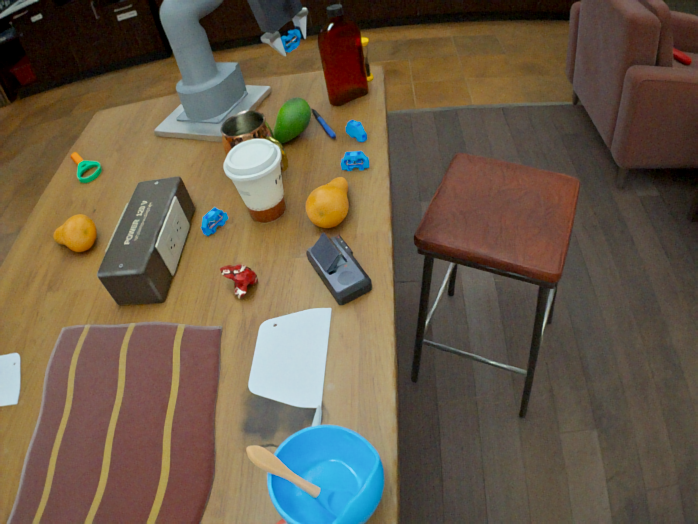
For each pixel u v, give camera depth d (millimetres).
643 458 1309
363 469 534
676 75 1582
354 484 529
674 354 1507
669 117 1685
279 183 801
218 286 766
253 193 783
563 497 1294
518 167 1244
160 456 591
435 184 2232
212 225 837
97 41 3520
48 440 620
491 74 2816
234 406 628
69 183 1042
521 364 1600
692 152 1796
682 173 2068
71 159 1113
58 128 3303
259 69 3271
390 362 638
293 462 537
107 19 3379
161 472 575
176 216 807
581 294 1736
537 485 1334
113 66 3779
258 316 717
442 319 1765
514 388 1550
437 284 1869
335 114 1034
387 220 805
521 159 2268
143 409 639
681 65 1952
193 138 1055
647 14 1530
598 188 2075
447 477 1401
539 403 1500
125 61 3749
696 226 1849
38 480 580
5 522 541
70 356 714
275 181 787
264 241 815
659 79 1589
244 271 738
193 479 565
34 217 983
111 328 738
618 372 1513
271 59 3350
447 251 1119
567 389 1512
